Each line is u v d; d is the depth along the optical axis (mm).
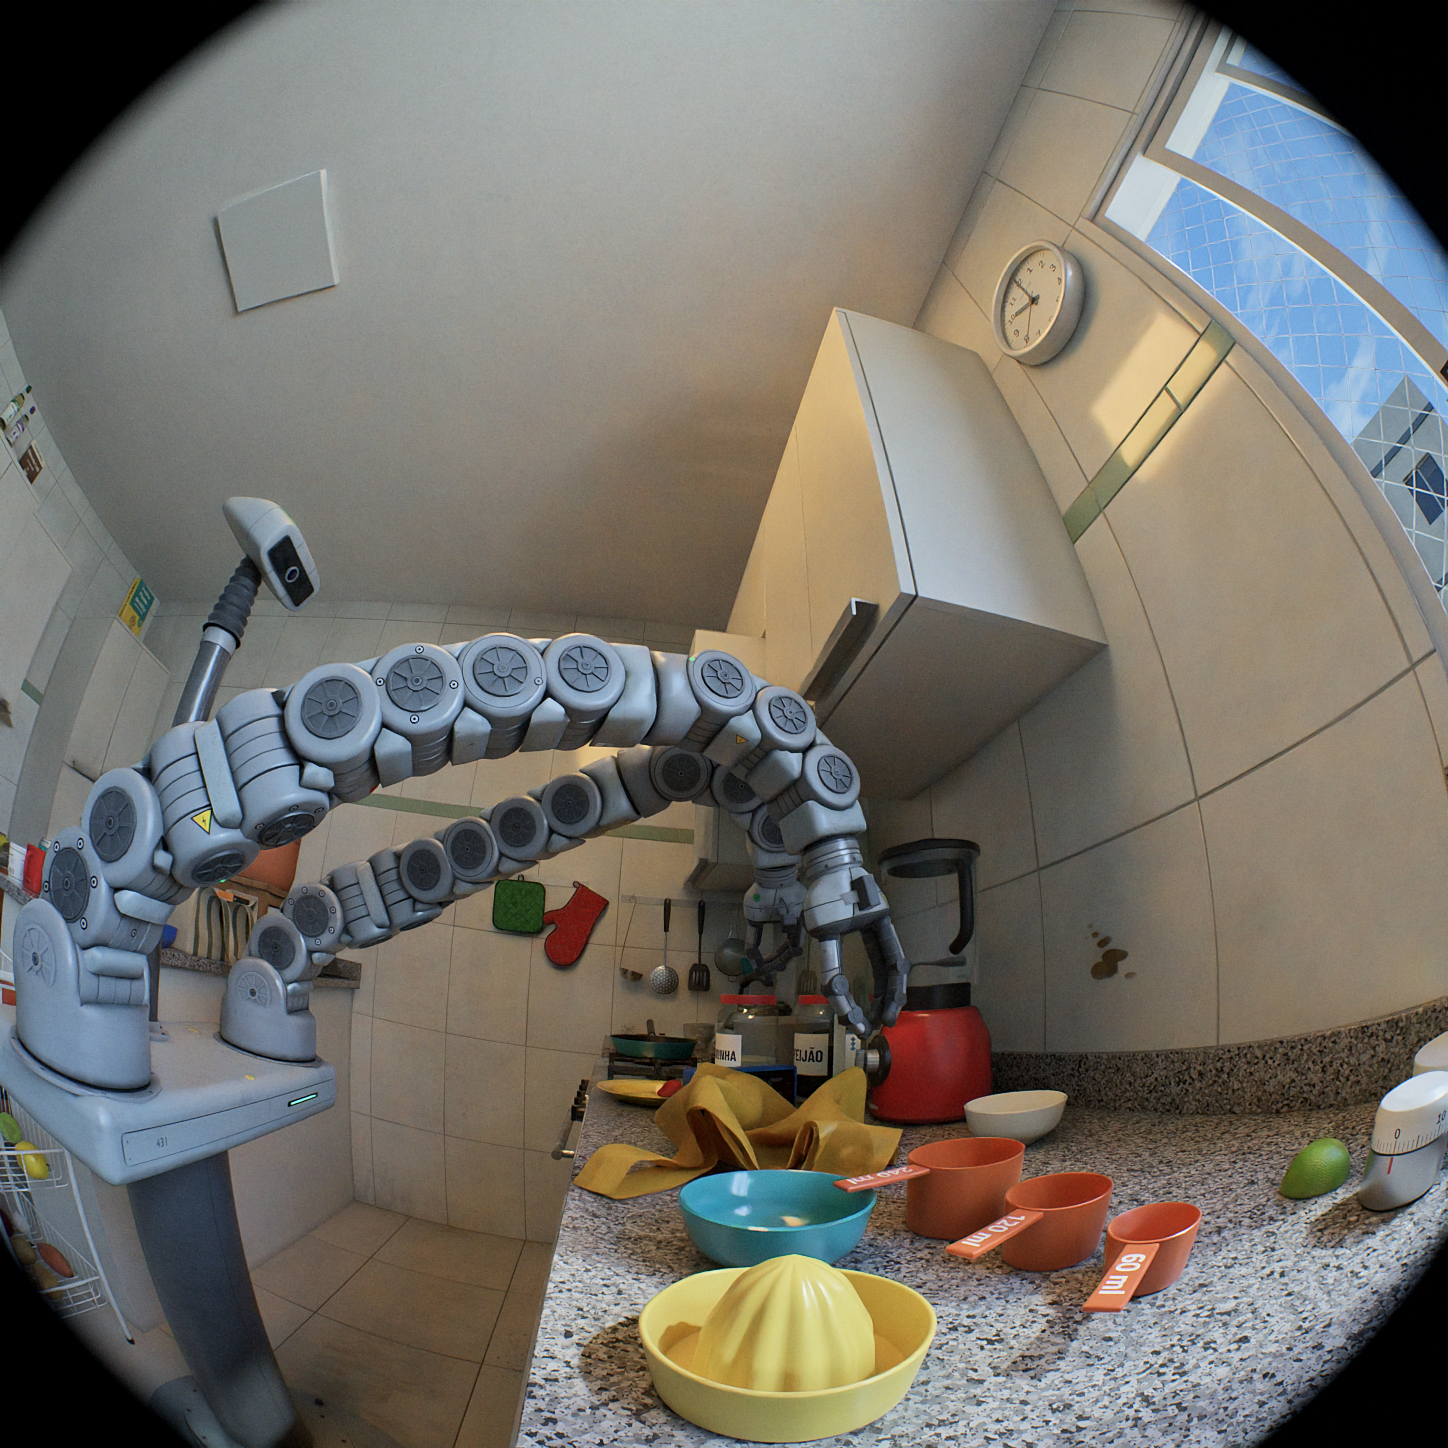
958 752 953
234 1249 290
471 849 704
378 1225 1263
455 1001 1829
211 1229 272
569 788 718
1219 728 444
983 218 791
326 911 654
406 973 1827
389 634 2324
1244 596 403
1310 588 313
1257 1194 149
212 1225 278
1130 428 548
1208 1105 335
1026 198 627
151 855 276
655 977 1967
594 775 728
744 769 631
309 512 1789
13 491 599
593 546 2119
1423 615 182
